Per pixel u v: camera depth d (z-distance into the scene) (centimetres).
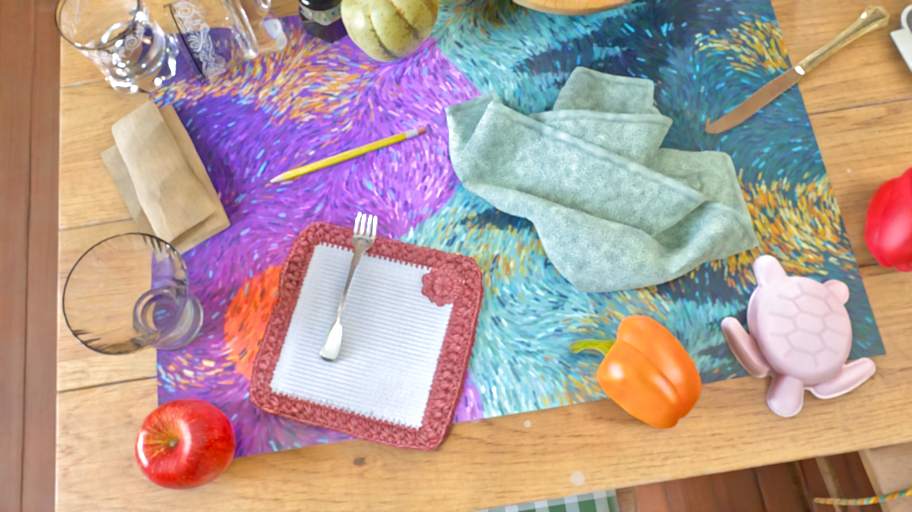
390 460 67.7
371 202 75.1
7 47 172.1
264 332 71.4
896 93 76.9
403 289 72.0
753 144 75.6
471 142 73.4
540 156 73.6
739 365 69.0
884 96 76.9
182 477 61.7
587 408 68.5
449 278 71.6
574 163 71.8
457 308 70.9
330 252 73.2
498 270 72.5
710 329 70.1
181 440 62.7
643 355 62.3
